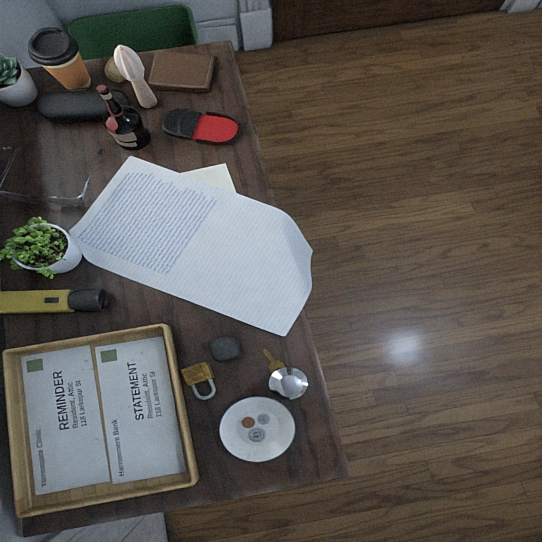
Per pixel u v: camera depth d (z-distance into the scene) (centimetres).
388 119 177.7
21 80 81.7
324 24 182.9
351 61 185.3
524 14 191.9
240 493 68.4
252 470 69.3
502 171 171.3
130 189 82.3
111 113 75.3
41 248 69.6
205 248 79.1
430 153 173.5
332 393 148.9
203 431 70.8
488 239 163.8
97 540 91.1
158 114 86.8
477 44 187.6
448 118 177.8
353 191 169.1
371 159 172.8
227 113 86.8
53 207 81.4
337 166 172.0
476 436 145.1
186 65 87.8
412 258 161.8
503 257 161.9
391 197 168.4
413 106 179.3
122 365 72.9
